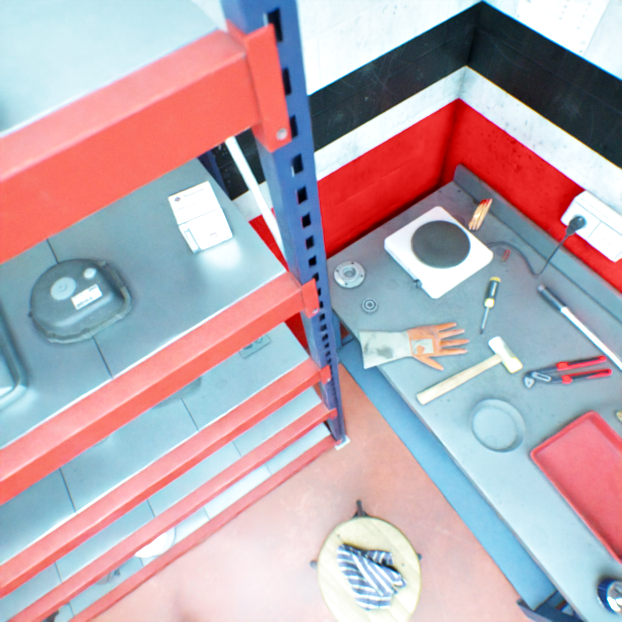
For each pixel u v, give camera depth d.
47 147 0.326
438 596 1.801
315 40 0.975
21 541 0.976
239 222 0.782
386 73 1.175
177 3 0.394
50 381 0.681
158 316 0.713
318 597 1.844
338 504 1.995
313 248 0.634
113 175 0.367
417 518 1.936
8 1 0.428
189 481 1.418
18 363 0.690
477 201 1.621
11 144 0.332
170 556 1.848
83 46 0.380
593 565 1.091
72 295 0.698
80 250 0.792
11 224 0.348
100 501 0.997
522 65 1.180
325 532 1.950
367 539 1.379
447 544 1.880
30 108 0.349
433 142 1.556
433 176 1.739
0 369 0.665
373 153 1.404
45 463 0.655
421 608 1.789
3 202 0.332
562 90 1.123
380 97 1.230
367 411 2.169
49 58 0.377
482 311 1.424
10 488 0.651
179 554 1.849
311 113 1.128
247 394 1.073
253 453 1.437
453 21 1.173
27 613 1.299
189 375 0.709
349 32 1.011
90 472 1.028
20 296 0.760
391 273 1.524
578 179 1.228
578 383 1.291
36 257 0.796
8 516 1.003
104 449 1.049
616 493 1.152
